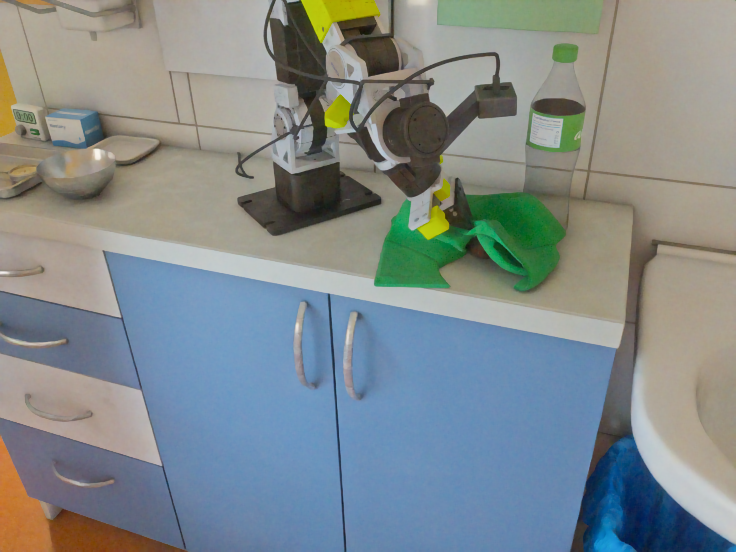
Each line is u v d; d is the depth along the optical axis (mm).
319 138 900
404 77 716
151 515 1343
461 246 838
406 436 962
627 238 887
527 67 923
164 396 1117
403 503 1044
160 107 1175
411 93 724
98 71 1182
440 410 912
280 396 1014
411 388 910
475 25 874
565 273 817
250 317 947
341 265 844
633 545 1203
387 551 1125
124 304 1029
